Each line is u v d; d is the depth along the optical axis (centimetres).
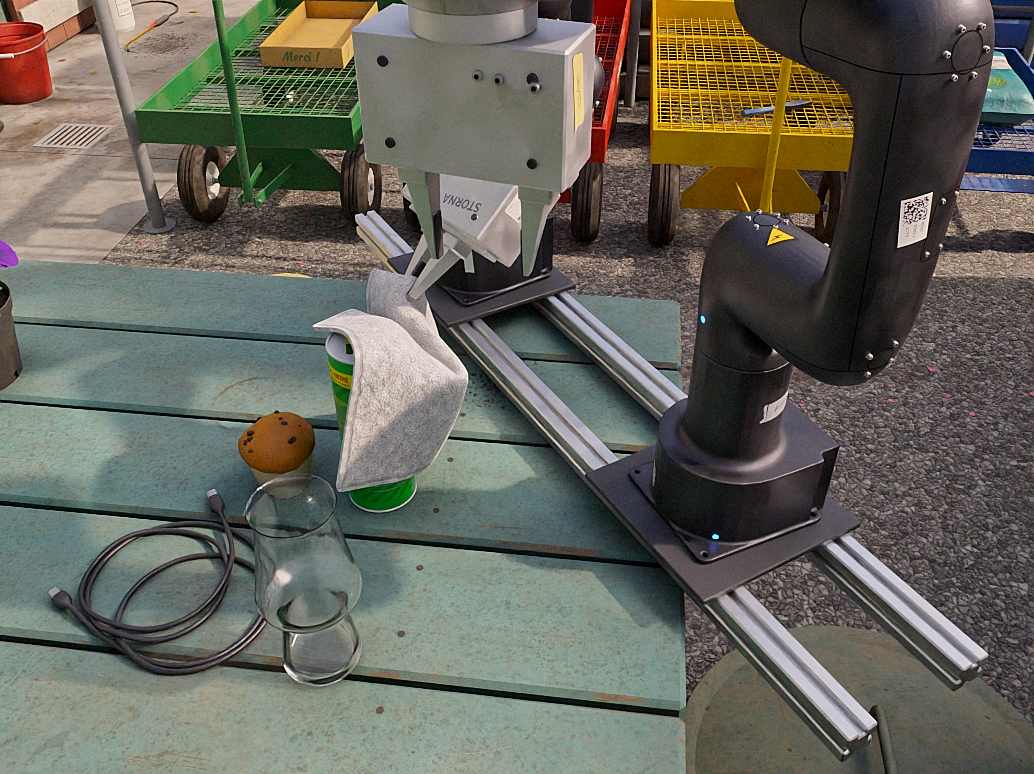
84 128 357.3
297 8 332.0
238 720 72.3
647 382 101.0
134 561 85.3
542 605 80.9
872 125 51.7
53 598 80.7
